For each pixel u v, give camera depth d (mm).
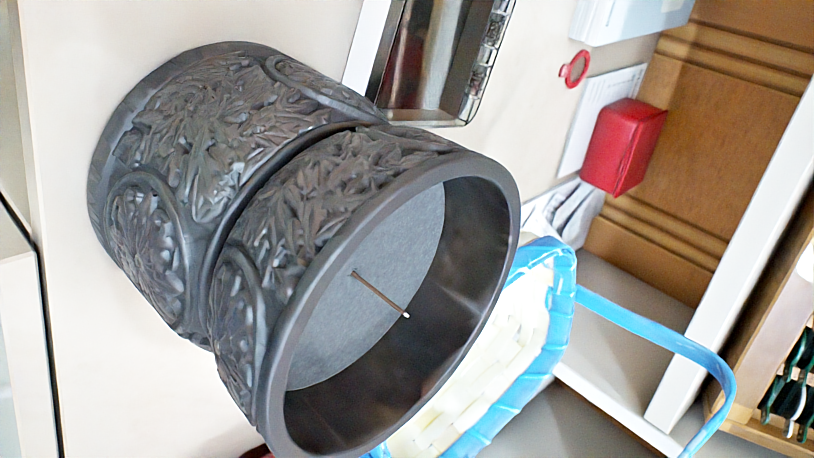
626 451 782
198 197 230
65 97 258
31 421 320
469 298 292
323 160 213
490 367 487
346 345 282
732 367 515
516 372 481
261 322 195
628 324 417
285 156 234
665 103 698
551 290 454
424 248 294
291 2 317
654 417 542
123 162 263
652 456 781
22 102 257
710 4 644
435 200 282
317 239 191
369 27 346
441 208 289
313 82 265
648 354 629
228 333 207
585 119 625
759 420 532
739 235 460
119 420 360
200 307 238
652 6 569
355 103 267
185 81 266
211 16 289
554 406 834
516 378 478
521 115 537
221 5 290
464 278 294
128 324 334
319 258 187
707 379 565
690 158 690
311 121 243
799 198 461
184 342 369
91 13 251
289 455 217
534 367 479
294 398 264
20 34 238
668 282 738
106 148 268
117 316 326
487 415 462
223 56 279
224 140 235
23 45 239
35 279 287
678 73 681
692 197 697
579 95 600
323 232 191
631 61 652
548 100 560
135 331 339
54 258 286
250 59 279
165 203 235
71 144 268
